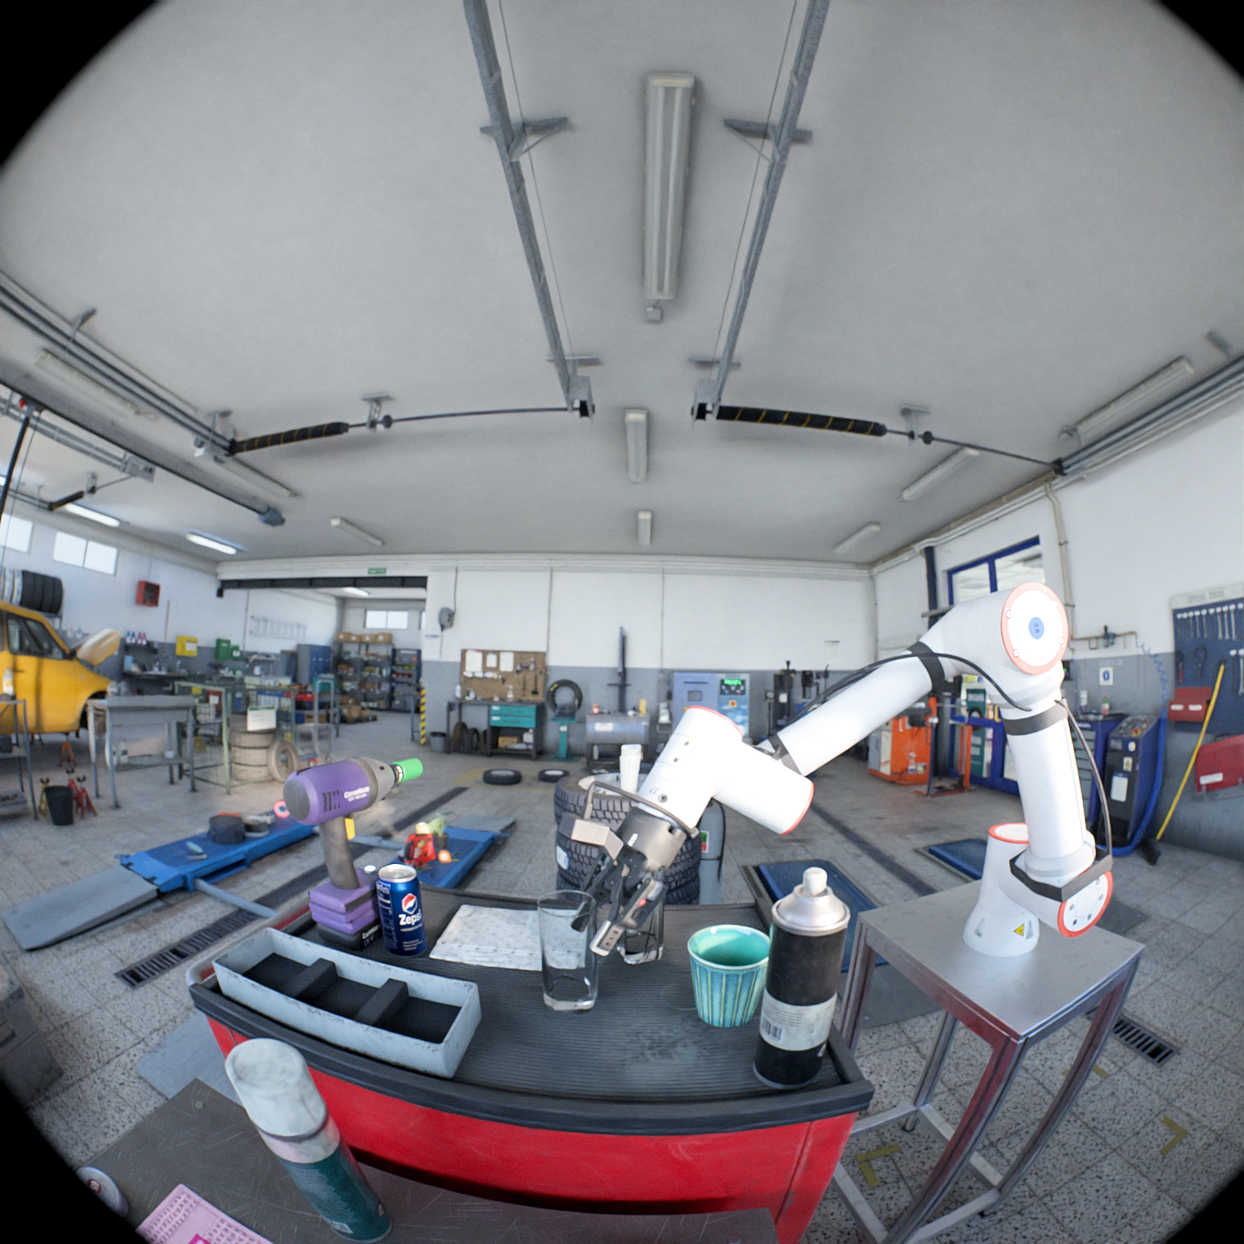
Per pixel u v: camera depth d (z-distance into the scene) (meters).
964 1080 0.903
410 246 1.707
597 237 1.811
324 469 4.204
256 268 1.511
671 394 3.269
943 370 2.605
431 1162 0.250
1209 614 1.952
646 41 0.796
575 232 1.771
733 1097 0.301
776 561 8.188
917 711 5.611
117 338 1.434
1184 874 1.575
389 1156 0.247
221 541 6.395
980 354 2.347
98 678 2.906
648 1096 0.306
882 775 5.768
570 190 1.514
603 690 7.884
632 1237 0.187
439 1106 0.258
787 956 0.331
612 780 2.390
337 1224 0.105
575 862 1.908
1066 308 1.701
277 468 4.005
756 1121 0.265
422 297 2.098
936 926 0.719
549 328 2.119
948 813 4.034
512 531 6.758
